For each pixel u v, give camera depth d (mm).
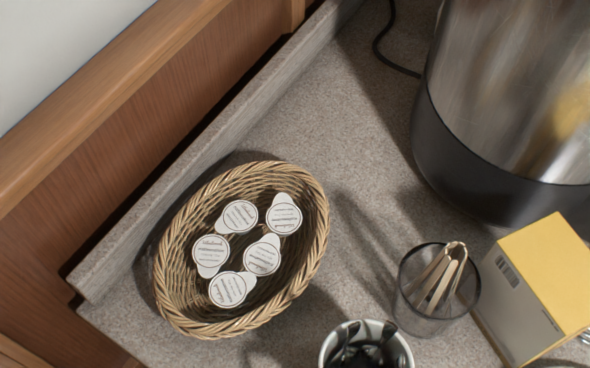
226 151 676
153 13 494
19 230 495
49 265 559
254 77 676
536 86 448
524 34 423
